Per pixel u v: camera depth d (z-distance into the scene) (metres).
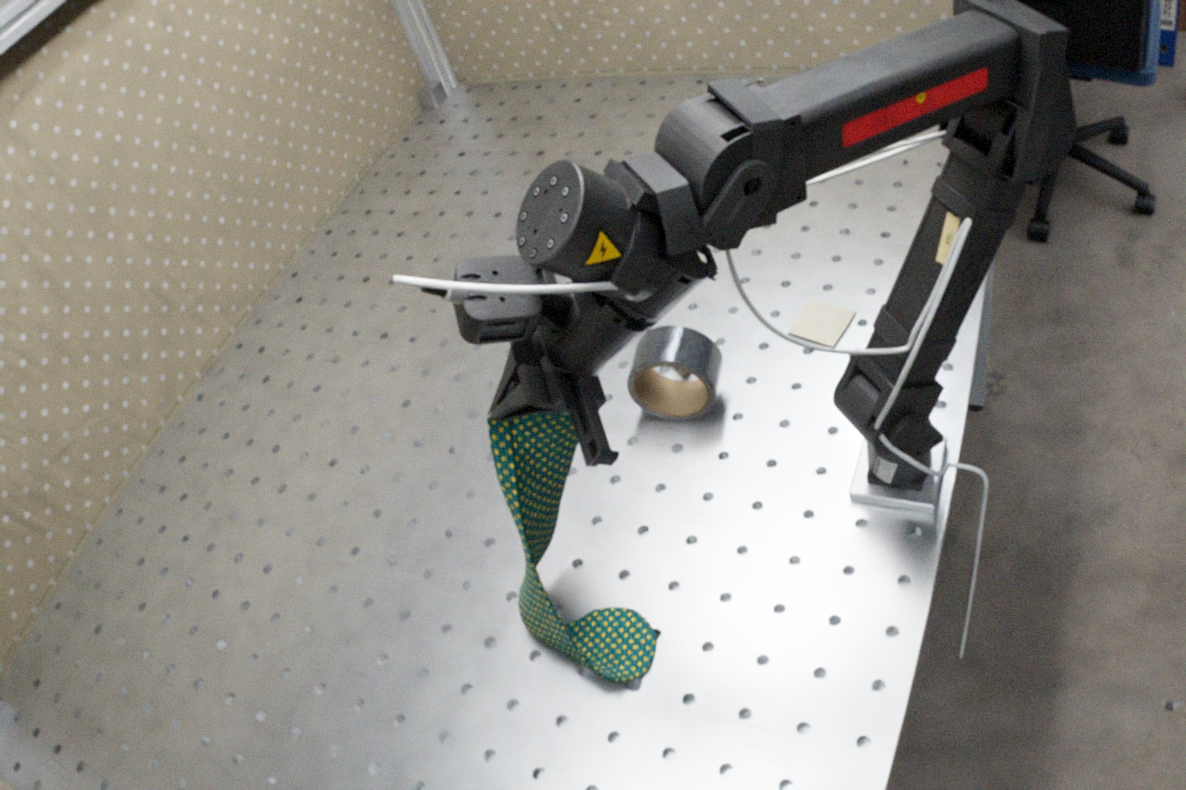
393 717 0.800
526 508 0.702
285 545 0.980
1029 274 1.900
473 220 1.305
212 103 1.180
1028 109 0.541
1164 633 1.296
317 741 0.801
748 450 0.896
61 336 1.015
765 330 0.999
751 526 0.837
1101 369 1.678
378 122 1.507
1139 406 1.594
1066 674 1.313
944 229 0.635
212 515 1.045
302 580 0.954
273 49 1.264
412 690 0.814
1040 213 1.913
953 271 0.635
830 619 0.758
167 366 1.178
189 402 1.211
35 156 0.941
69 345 1.028
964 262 0.632
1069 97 0.548
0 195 0.906
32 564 1.001
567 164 0.484
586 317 0.548
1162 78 2.246
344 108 1.426
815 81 0.514
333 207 1.440
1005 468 1.602
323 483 1.029
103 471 1.096
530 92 1.531
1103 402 1.627
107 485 1.104
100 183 1.036
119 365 1.103
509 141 1.433
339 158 1.435
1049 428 1.628
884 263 1.018
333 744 0.795
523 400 0.601
